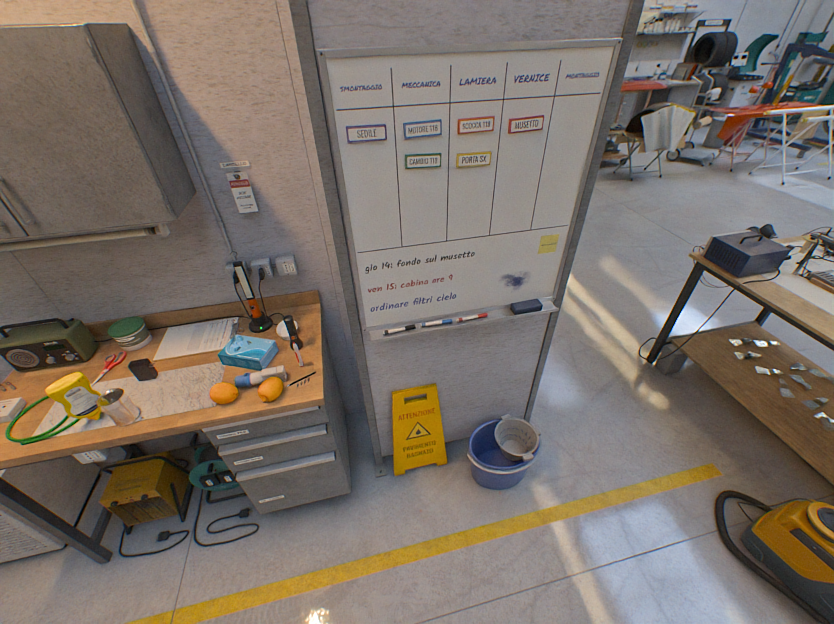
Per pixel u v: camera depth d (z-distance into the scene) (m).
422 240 1.253
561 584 1.608
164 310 1.611
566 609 1.539
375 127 0.997
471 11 0.907
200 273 1.547
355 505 1.888
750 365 2.295
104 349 1.531
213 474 1.802
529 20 0.947
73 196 1.043
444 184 1.150
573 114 1.111
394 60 0.923
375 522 1.822
